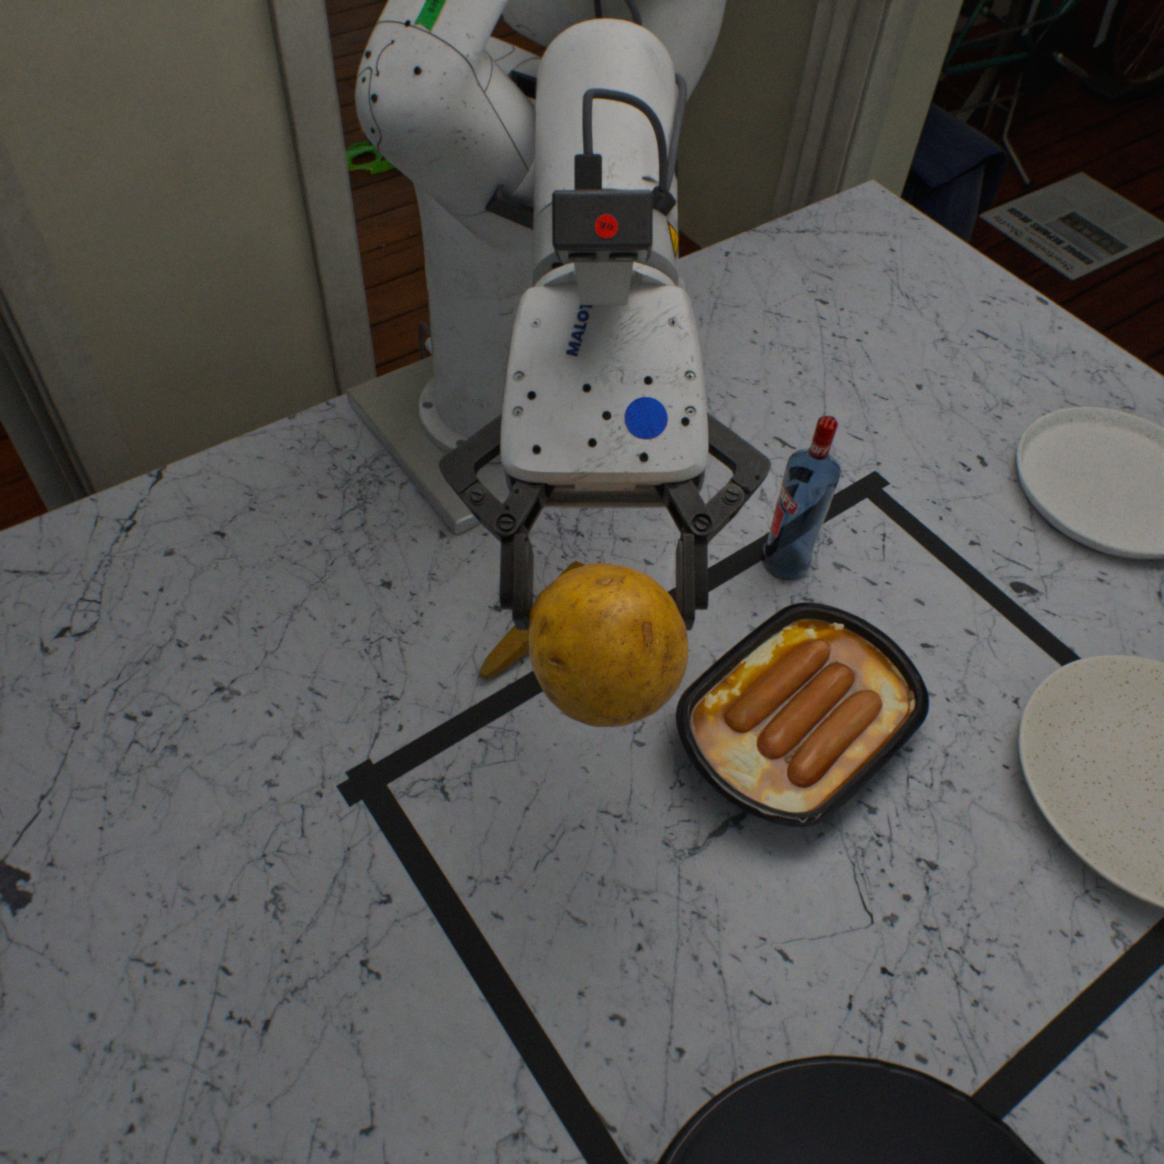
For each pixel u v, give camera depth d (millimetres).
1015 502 922
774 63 1777
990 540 893
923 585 858
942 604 847
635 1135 597
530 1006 636
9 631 776
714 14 673
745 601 836
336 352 1280
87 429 1142
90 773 711
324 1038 618
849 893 693
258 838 690
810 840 714
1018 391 1014
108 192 1002
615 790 728
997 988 661
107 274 1055
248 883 672
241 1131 586
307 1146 584
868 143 1652
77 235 1011
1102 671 792
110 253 1042
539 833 705
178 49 955
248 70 1005
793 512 791
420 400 916
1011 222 2532
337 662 777
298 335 1246
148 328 1122
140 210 1032
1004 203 2588
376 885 676
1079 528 897
